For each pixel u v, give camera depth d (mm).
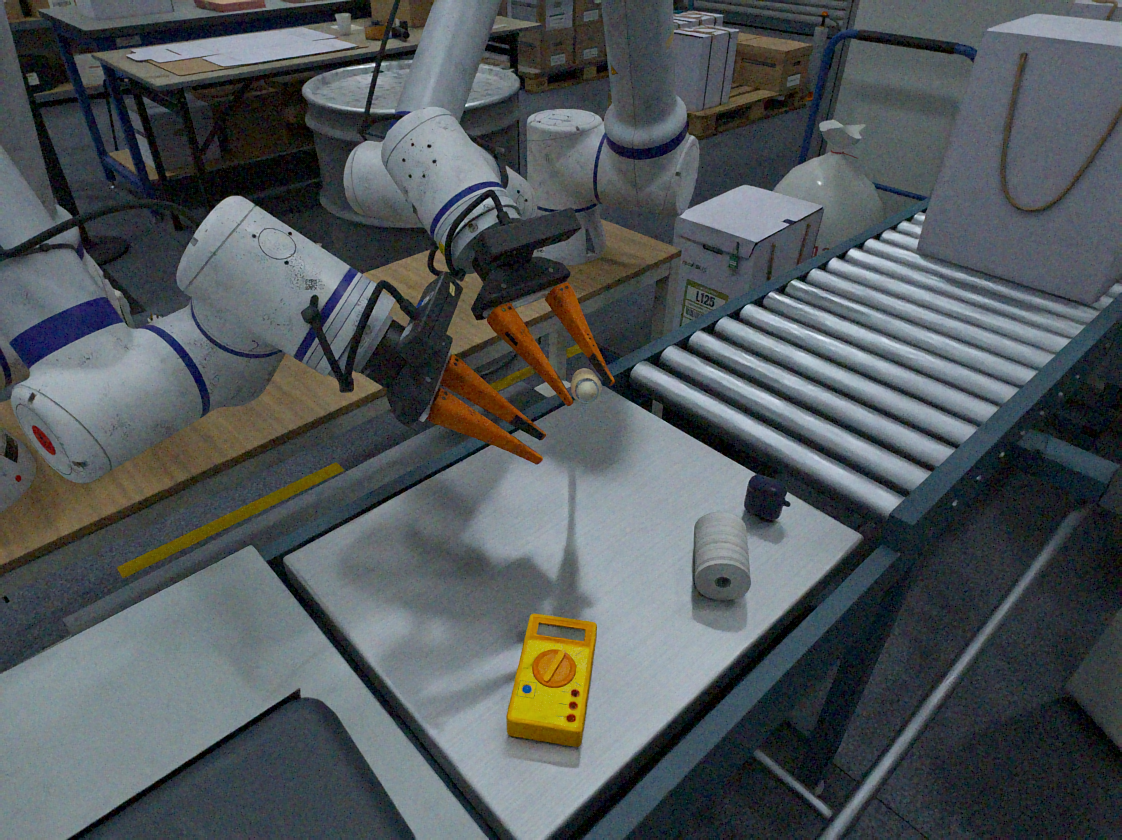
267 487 2054
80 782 668
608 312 2849
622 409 1120
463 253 810
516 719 684
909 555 939
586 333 818
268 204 3769
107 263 3216
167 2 3378
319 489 1674
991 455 1017
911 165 2454
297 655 774
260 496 2025
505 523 927
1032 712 1503
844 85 2512
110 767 679
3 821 641
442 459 1044
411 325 655
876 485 980
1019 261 1431
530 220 767
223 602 831
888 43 2246
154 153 3279
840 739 1275
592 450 1042
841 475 999
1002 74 1326
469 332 1399
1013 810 1347
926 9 2241
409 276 1590
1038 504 1989
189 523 1942
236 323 658
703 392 1155
